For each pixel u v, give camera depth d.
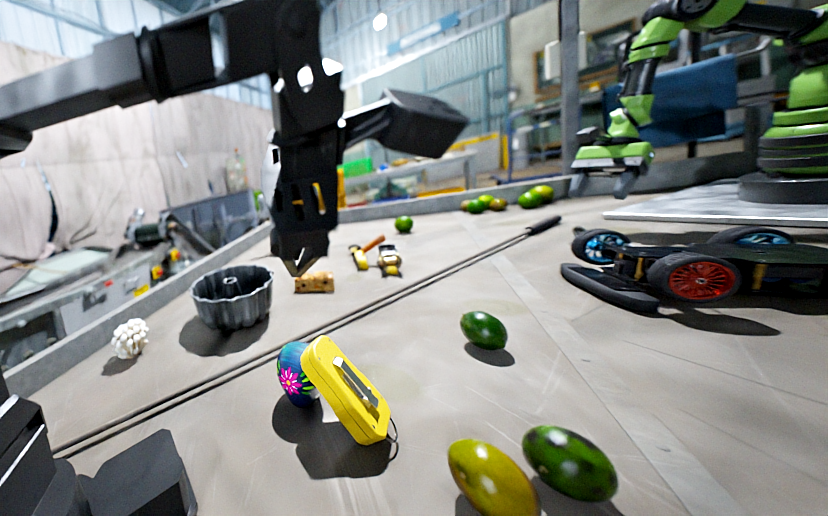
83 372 0.687
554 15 4.838
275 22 0.157
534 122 5.228
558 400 0.329
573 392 0.333
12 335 1.345
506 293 0.547
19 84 0.188
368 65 6.858
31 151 2.766
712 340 0.349
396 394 0.394
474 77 5.602
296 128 0.199
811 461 0.230
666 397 0.302
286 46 0.159
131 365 0.659
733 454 0.246
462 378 0.391
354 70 7.078
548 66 0.956
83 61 0.179
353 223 1.414
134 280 1.898
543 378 0.360
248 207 2.822
